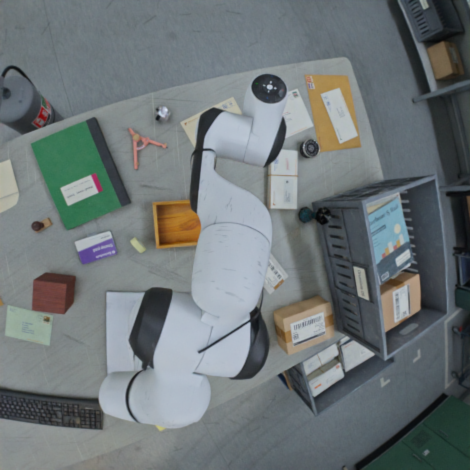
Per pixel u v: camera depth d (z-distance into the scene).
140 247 0.822
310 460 2.217
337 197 1.041
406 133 2.173
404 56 2.116
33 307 0.697
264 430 2.017
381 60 2.035
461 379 2.609
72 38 1.363
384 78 2.056
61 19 1.322
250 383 1.043
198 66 1.610
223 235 0.348
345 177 1.085
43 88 1.353
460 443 2.080
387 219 0.957
